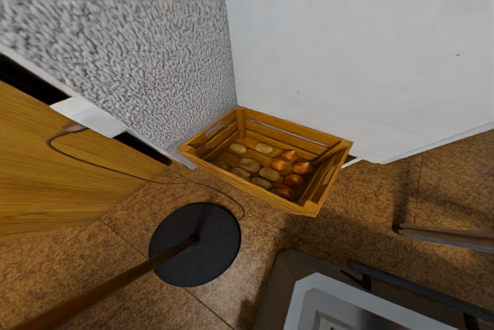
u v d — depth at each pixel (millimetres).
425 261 344
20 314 293
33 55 128
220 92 356
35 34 123
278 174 424
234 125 465
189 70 255
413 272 332
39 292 313
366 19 176
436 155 530
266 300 270
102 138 282
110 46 161
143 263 183
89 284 320
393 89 226
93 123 204
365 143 350
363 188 454
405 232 348
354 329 190
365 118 292
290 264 265
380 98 246
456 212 411
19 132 197
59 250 358
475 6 137
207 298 307
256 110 436
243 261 344
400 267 337
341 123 331
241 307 299
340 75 244
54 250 358
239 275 329
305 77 275
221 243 348
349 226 389
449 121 229
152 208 418
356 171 490
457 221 397
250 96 394
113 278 143
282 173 473
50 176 255
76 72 154
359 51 205
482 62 164
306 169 426
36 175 239
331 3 178
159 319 289
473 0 135
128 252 355
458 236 268
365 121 298
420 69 192
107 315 292
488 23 142
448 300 207
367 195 440
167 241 350
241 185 334
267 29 235
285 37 233
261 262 343
